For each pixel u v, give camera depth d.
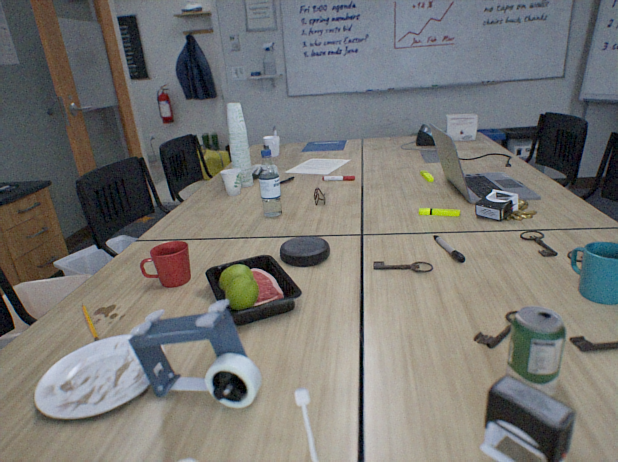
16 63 2.813
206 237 1.278
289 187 1.716
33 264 2.480
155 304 0.932
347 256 1.082
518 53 3.346
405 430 0.570
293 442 0.566
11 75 2.771
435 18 3.321
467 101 3.532
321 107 3.683
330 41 3.468
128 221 1.873
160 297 0.959
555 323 0.568
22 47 2.868
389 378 0.664
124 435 0.599
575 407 0.584
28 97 2.907
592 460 0.509
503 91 3.473
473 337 0.742
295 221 1.347
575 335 0.726
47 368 0.752
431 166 1.853
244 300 0.801
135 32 5.611
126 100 3.766
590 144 3.548
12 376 0.739
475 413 0.588
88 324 0.877
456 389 0.632
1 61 2.697
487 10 3.261
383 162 1.989
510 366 0.606
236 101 3.746
